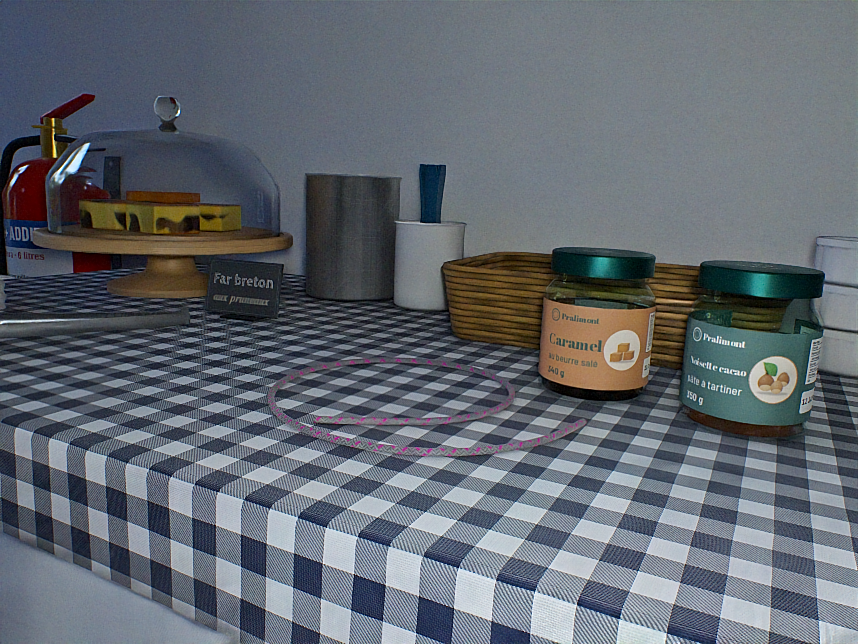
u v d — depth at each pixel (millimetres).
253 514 294
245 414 403
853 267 542
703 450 377
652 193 792
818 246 578
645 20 767
